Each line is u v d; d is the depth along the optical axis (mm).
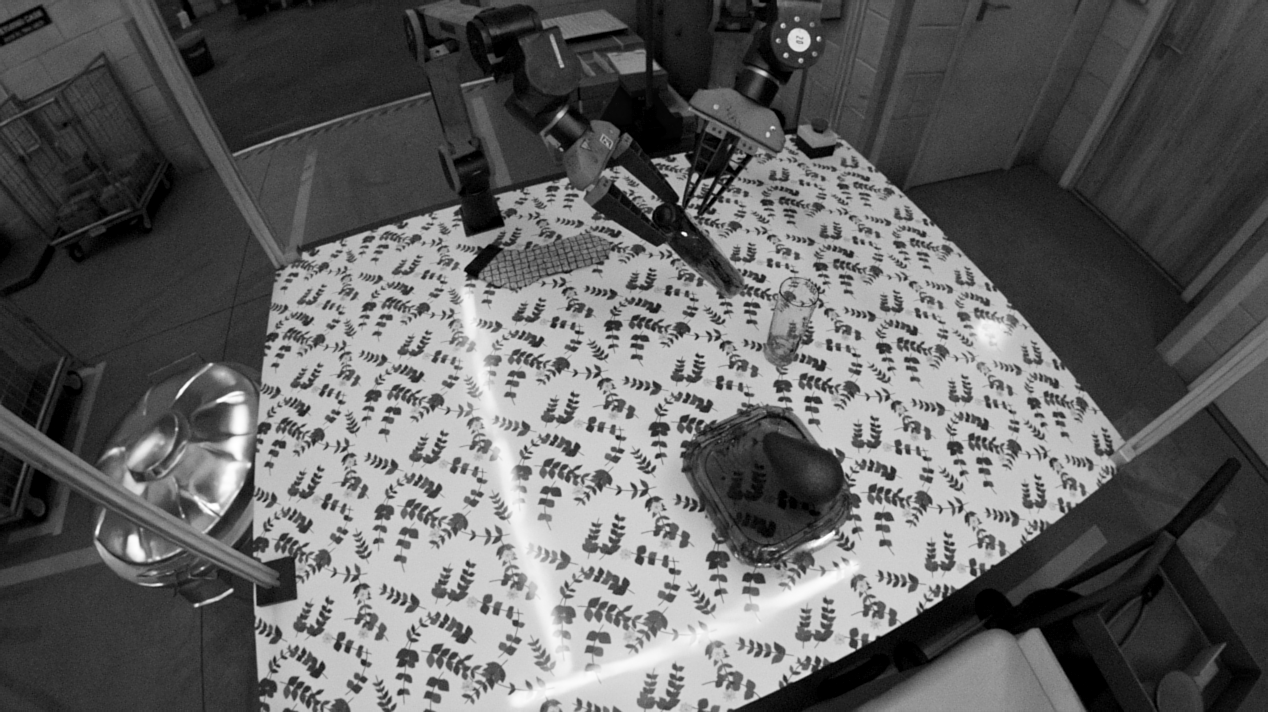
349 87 3503
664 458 706
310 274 951
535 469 699
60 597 1246
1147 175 2112
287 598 566
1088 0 1860
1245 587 1162
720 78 915
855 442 710
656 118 2532
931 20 1749
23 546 1341
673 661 543
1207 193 1819
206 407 913
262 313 2073
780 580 597
